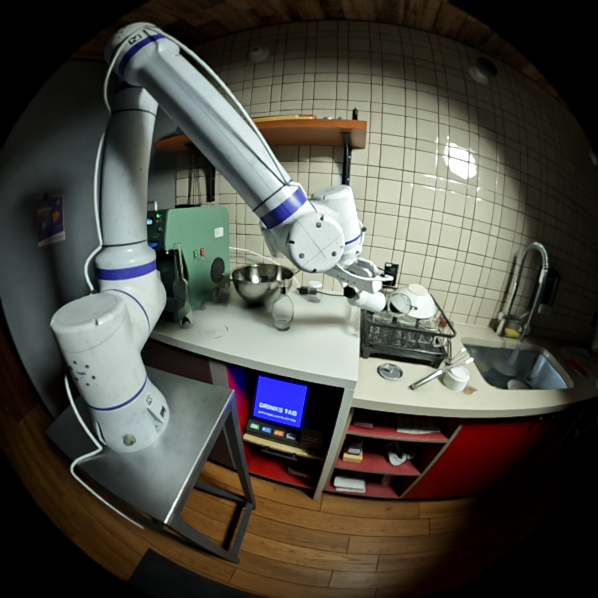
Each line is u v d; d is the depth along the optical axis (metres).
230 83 0.924
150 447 0.364
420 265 1.066
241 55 0.837
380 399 0.632
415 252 1.051
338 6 0.504
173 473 0.325
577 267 0.736
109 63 0.169
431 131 0.814
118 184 0.356
